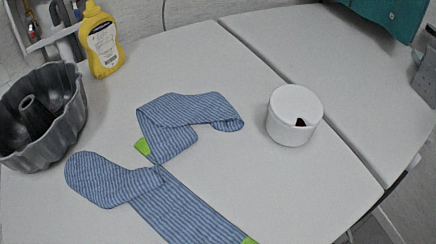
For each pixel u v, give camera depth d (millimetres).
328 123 454
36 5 440
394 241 1057
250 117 441
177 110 439
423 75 463
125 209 323
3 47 448
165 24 732
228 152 392
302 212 323
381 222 1155
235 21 692
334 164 374
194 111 438
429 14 556
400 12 491
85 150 389
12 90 379
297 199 337
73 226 295
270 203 334
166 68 536
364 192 336
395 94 496
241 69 532
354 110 455
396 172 355
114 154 386
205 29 656
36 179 341
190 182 357
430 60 421
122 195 320
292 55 575
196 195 340
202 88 491
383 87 511
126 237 295
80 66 560
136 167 371
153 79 511
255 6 847
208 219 315
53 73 436
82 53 642
